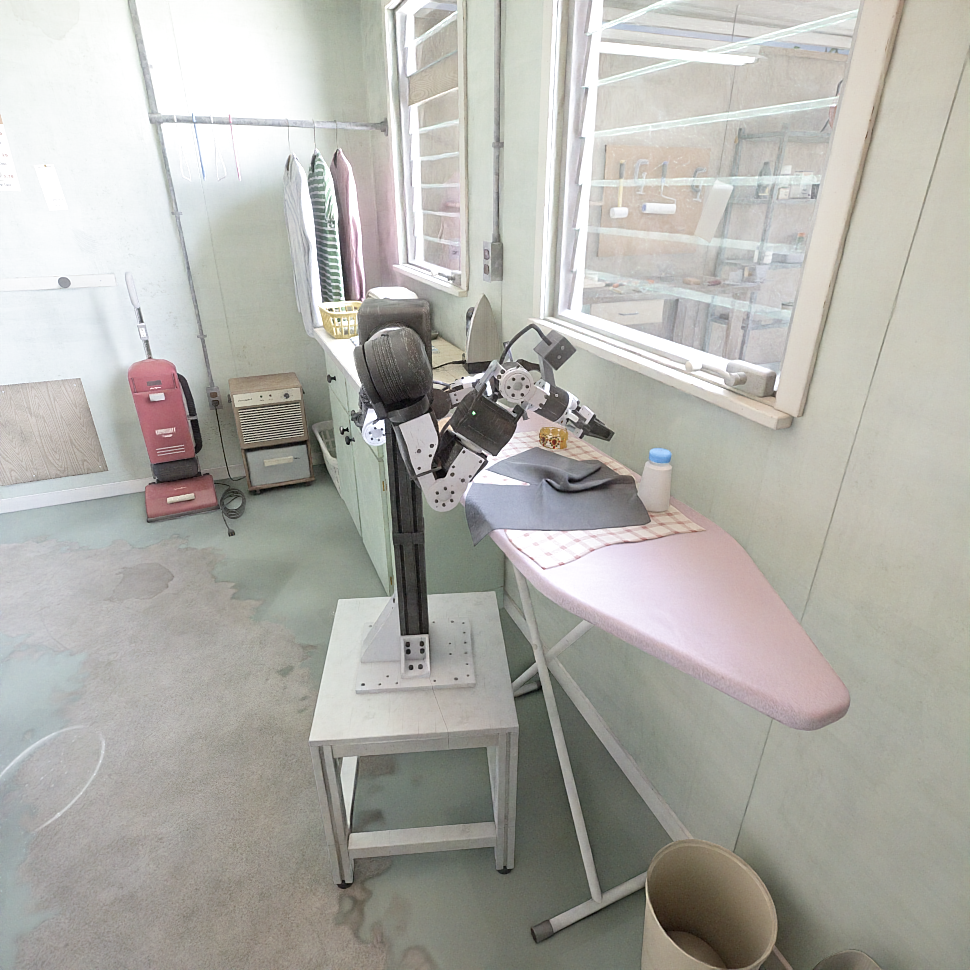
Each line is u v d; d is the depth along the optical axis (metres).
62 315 2.710
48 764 1.654
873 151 0.765
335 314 2.300
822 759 1.008
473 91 1.791
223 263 2.872
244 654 2.046
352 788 1.432
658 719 1.449
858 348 0.828
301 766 1.649
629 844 1.453
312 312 2.653
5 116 2.375
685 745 1.364
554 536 1.036
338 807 1.238
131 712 1.819
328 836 1.275
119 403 2.944
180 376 2.866
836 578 0.923
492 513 1.105
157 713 1.815
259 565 2.529
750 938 1.137
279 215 2.880
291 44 2.631
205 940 1.267
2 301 2.607
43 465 2.919
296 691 1.895
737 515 1.093
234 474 3.293
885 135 0.749
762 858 1.189
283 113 2.722
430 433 0.947
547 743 1.718
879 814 0.924
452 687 1.271
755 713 1.137
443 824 1.499
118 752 1.689
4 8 2.254
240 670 1.978
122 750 1.695
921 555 0.797
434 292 2.429
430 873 1.391
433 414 0.936
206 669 1.982
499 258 1.793
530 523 1.071
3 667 1.989
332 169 2.729
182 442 2.905
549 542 1.019
